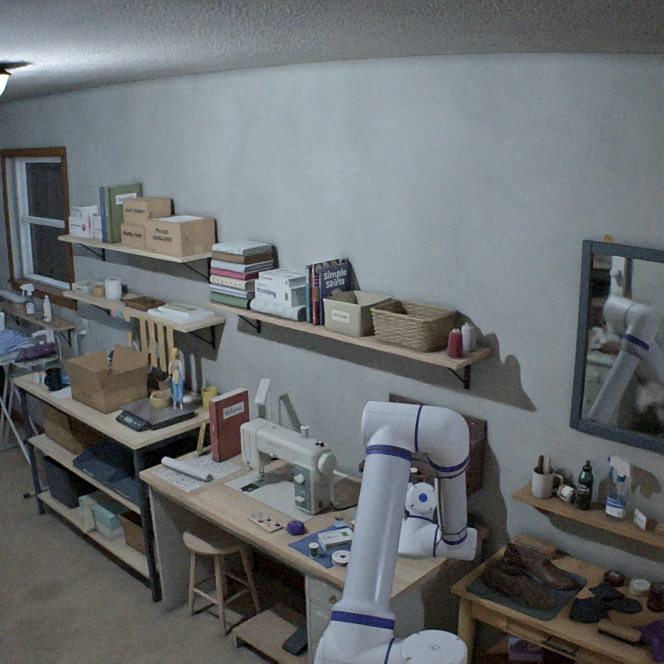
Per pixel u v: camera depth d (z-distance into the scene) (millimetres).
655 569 2417
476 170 2593
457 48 2292
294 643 3146
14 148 4965
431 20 1585
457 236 2706
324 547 2738
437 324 2659
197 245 3524
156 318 3707
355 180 2969
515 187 2505
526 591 2364
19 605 3539
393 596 2464
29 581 3751
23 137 4839
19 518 4385
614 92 2189
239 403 3481
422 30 1792
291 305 3064
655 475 2361
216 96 3418
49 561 3949
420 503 2421
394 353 2727
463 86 2549
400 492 1930
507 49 2265
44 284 5146
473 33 1831
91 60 2306
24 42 1614
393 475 1932
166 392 3732
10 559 3942
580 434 2529
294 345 3406
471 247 2676
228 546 3312
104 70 2823
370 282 3029
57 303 4891
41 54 1943
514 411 2696
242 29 1718
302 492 2987
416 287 2880
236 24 1613
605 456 2478
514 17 1482
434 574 2659
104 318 4512
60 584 3744
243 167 3391
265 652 3156
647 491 2391
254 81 3231
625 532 2338
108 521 3905
